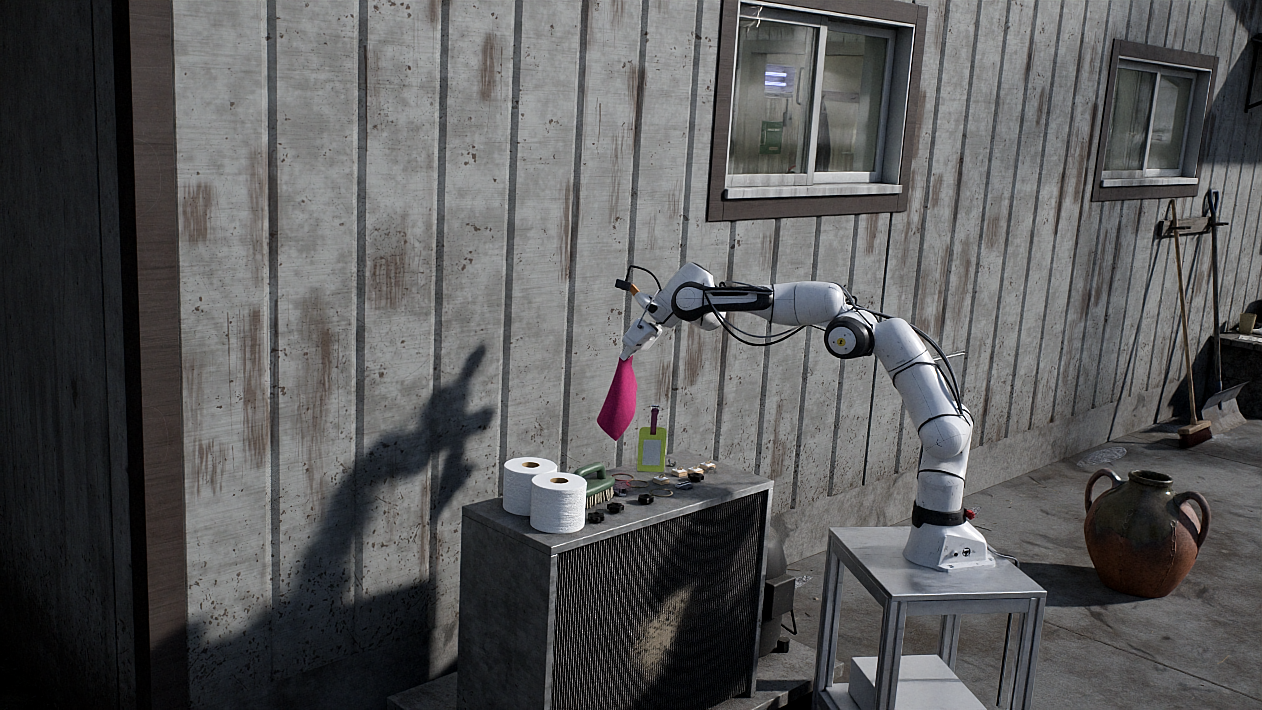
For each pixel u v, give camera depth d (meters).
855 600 4.139
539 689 2.577
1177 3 5.913
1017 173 5.084
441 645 3.282
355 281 2.865
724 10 3.581
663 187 3.552
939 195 4.669
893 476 4.844
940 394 2.836
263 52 2.585
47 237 2.827
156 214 2.478
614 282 3.482
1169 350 6.751
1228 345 7.098
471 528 2.687
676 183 3.589
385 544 3.073
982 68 4.714
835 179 4.271
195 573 2.706
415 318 3.002
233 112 2.559
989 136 4.856
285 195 2.684
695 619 2.915
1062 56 5.167
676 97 3.517
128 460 2.620
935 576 2.849
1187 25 6.052
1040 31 4.987
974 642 3.867
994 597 2.777
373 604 3.084
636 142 3.444
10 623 3.373
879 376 4.615
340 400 2.893
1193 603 4.288
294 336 2.769
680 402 3.799
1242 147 6.951
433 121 2.926
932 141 4.567
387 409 2.996
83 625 2.954
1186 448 6.335
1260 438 6.631
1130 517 4.242
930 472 2.894
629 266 3.172
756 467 4.168
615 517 2.690
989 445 5.399
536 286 3.270
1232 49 6.550
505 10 3.016
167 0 2.409
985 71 4.735
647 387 3.674
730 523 2.940
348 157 2.779
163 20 2.411
